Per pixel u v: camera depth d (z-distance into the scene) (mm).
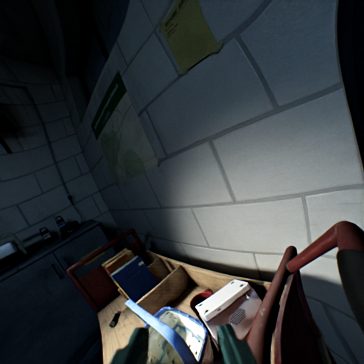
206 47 378
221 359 89
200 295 461
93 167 1468
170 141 628
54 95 1395
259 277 599
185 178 656
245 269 635
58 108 1414
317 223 367
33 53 1255
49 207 1248
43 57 1304
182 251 929
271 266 533
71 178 1445
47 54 1293
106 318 564
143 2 433
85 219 1466
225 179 534
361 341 416
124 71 645
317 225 368
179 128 573
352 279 108
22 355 794
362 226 297
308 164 342
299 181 373
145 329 96
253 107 382
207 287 573
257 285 381
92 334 951
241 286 363
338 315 422
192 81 462
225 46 349
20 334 789
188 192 677
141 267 620
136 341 84
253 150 431
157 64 514
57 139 1389
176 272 604
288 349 201
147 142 721
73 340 894
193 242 809
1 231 1015
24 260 882
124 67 631
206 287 579
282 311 219
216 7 314
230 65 368
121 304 626
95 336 960
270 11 262
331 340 479
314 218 370
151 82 568
